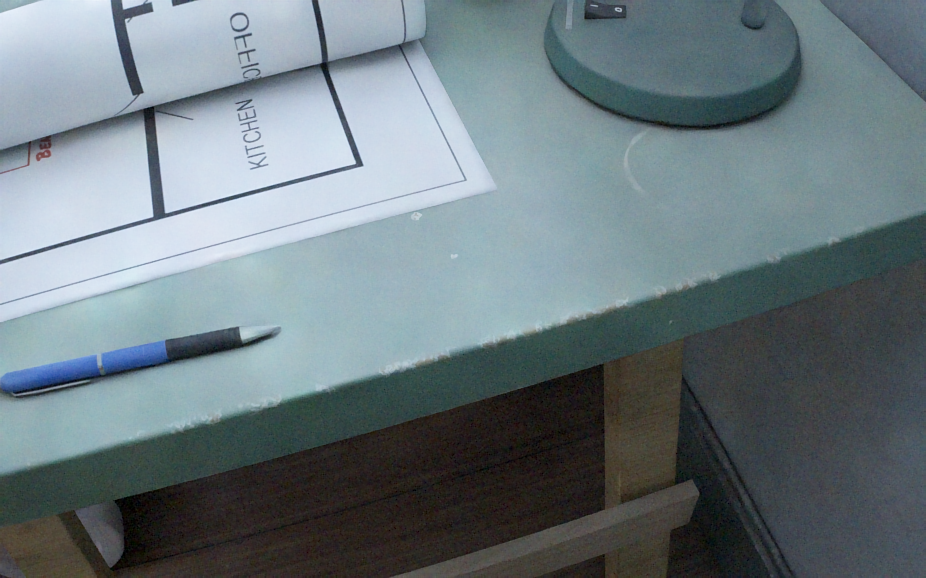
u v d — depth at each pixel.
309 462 1.223
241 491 1.195
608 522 0.858
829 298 0.740
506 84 0.517
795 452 0.865
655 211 0.444
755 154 0.470
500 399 1.280
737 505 1.004
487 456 1.219
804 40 0.541
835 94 0.503
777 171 0.460
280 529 1.156
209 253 0.438
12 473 0.359
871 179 0.454
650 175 0.461
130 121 0.512
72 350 0.401
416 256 0.431
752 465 0.972
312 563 1.122
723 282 0.419
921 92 0.555
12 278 0.433
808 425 0.827
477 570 0.834
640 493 0.905
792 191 0.450
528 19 0.562
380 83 0.522
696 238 0.431
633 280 0.415
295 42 0.496
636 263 0.422
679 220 0.439
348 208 0.454
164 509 1.178
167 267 0.433
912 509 0.678
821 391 0.789
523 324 0.401
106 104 0.484
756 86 0.474
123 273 0.431
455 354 0.394
